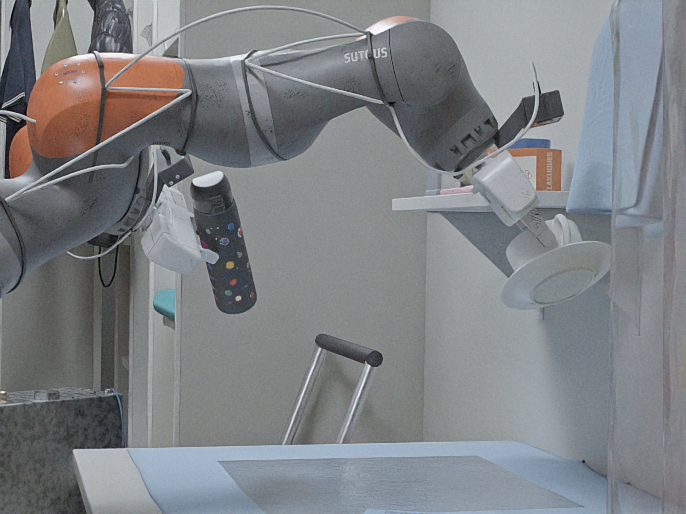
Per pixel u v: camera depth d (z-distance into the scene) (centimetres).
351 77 161.5
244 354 303.9
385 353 311.5
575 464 226.1
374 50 161.7
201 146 163.6
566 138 235.4
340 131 307.9
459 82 166.2
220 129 162.4
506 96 264.0
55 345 461.1
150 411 356.2
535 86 166.0
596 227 206.4
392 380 312.0
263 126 163.3
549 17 243.4
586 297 226.6
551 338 241.0
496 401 267.5
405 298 312.3
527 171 218.5
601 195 176.4
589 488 207.2
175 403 300.6
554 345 239.6
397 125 163.5
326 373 308.4
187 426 301.3
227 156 165.3
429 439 309.4
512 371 259.3
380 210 310.5
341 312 308.9
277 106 163.0
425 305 313.4
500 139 169.5
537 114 167.2
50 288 460.3
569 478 215.6
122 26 382.5
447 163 167.7
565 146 235.8
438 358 303.6
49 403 362.9
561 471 221.9
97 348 463.5
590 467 224.4
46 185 156.3
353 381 309.9
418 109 165.1
